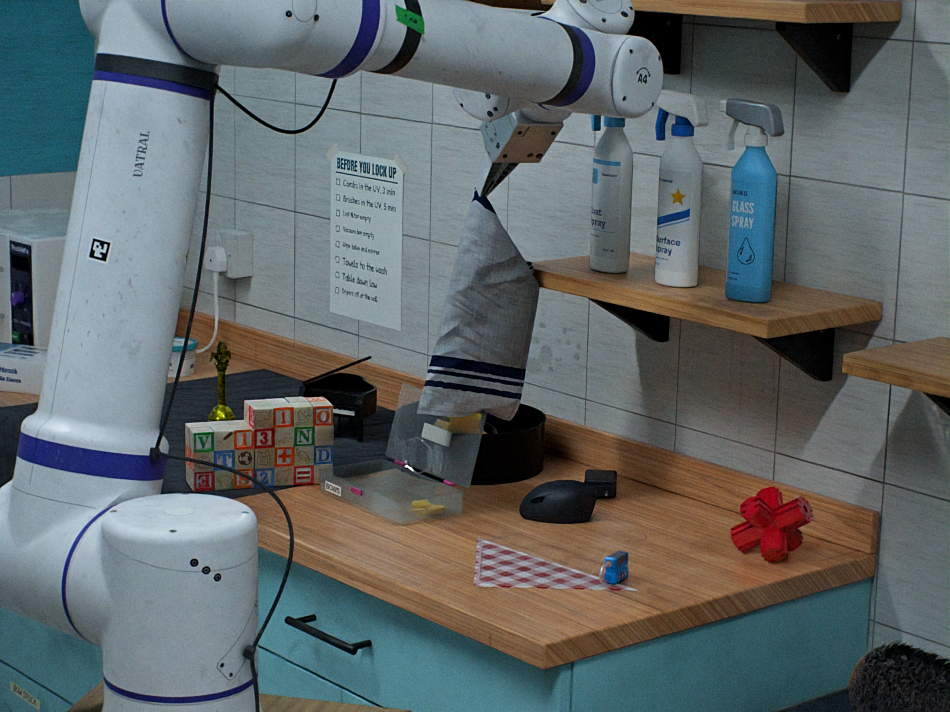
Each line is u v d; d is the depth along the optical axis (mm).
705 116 2810
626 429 3220
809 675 2818
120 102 2154
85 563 2109
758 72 2919
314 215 3793
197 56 2141
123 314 2164
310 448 3114
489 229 2938
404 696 2766
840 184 2829
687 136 2826
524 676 2565
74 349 2169
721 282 2911
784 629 2765
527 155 2851
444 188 3493
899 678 2495
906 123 2730
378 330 3686
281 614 2973
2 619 3681
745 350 3005
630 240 3162
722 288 2865
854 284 2832
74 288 2172
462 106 2618
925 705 2452
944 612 2781
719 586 2699
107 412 2169
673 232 2847
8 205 4272
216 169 4028
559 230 3283
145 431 2199
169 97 2156
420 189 3543
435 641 2697
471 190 3439
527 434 3170
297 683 2964
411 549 2827
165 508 2116
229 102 3964
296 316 3878
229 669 2085
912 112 2720
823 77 2768
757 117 2716
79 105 4334
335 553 2801
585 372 3277
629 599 2640
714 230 3023
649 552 2837
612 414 3241
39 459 2167
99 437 2159
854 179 2809
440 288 3535
